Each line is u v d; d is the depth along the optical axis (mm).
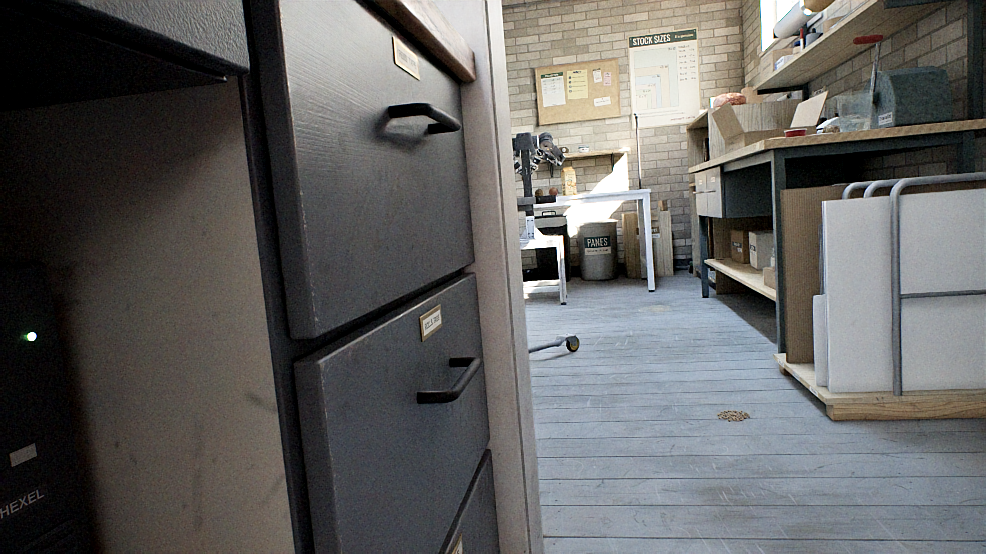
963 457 1515
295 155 365
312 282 376
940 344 1789
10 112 378
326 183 404
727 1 5503
